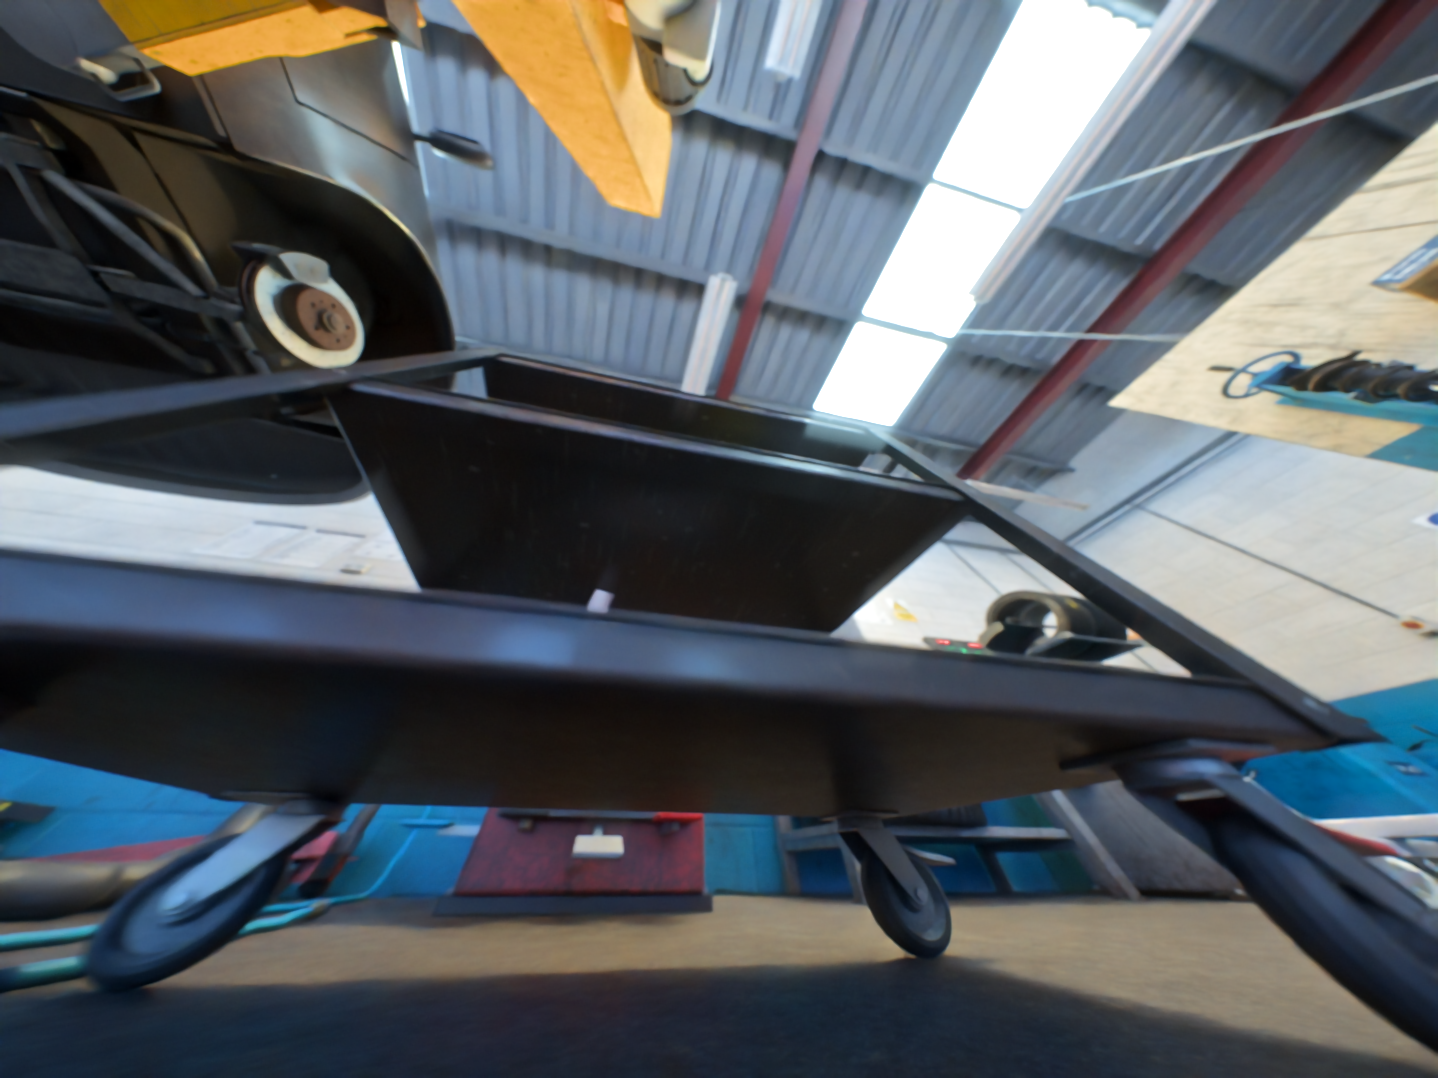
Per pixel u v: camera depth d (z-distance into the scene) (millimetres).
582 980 273
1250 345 1358
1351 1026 194
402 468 420
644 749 212
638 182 1367
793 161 2550
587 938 446
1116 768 219
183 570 136
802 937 456
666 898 746
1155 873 1196
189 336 1042
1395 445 1039
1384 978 140
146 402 229
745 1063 155
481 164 1217
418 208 1133
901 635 2733
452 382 1494
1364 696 2501
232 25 569
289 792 327
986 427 4344
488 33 713
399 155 1094
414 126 2675
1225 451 3406
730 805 389
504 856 738
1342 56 2402
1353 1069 151
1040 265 3275
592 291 3384
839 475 431
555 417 395
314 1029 188
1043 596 2619
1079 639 2375
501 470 422
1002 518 401
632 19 711
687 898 753
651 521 483
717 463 415
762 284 3034
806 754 220
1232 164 2857
